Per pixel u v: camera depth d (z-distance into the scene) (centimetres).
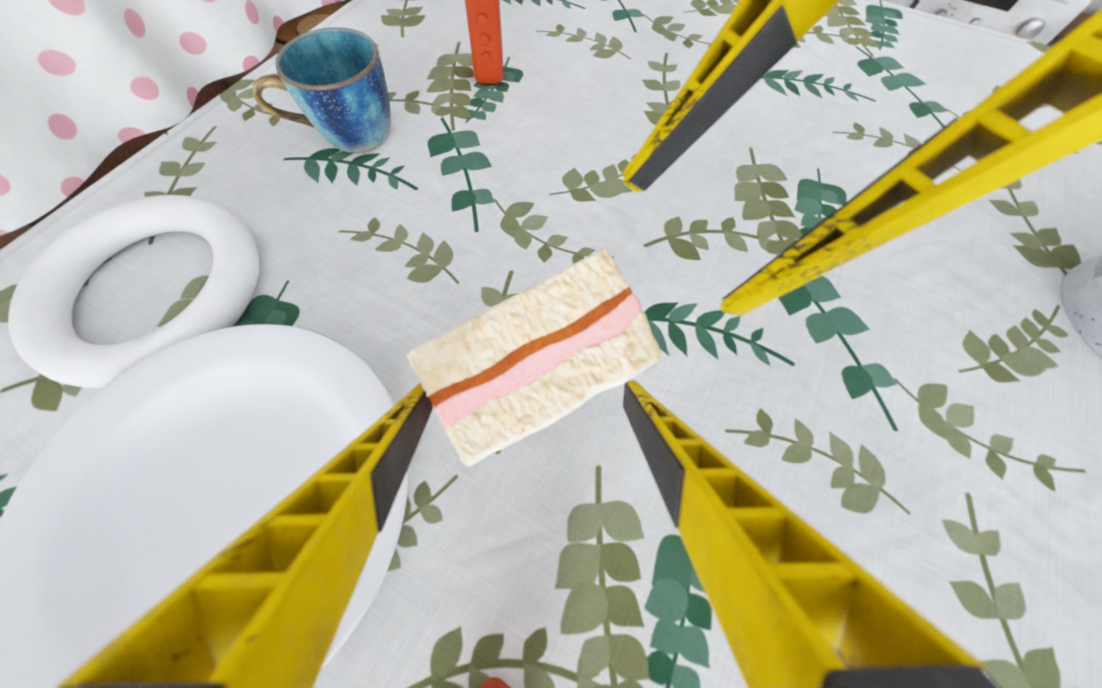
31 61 33.3
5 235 67.2
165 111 40.6
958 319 32.8
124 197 37.5
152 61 38.4
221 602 6.9
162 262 34.4
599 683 22.6
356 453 11.3
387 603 24.1
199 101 94.3
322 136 41.2
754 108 43.7
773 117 43.2
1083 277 32.8
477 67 42.7
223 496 25.9
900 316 32.9
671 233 36.3
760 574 7.0
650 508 26.5
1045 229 36.9
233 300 30.4
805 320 32.6
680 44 48.6
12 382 29.8
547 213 37.2
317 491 9.8
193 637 6.9
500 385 14.1
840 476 27.5
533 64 46.7
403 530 25.8
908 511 26.6
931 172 10.0
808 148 41.2
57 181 36.5
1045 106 44.4
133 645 6.0
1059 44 7.9
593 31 49.6
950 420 29.2
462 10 51.3
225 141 40.8
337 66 38.4
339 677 22.6
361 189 38.2
